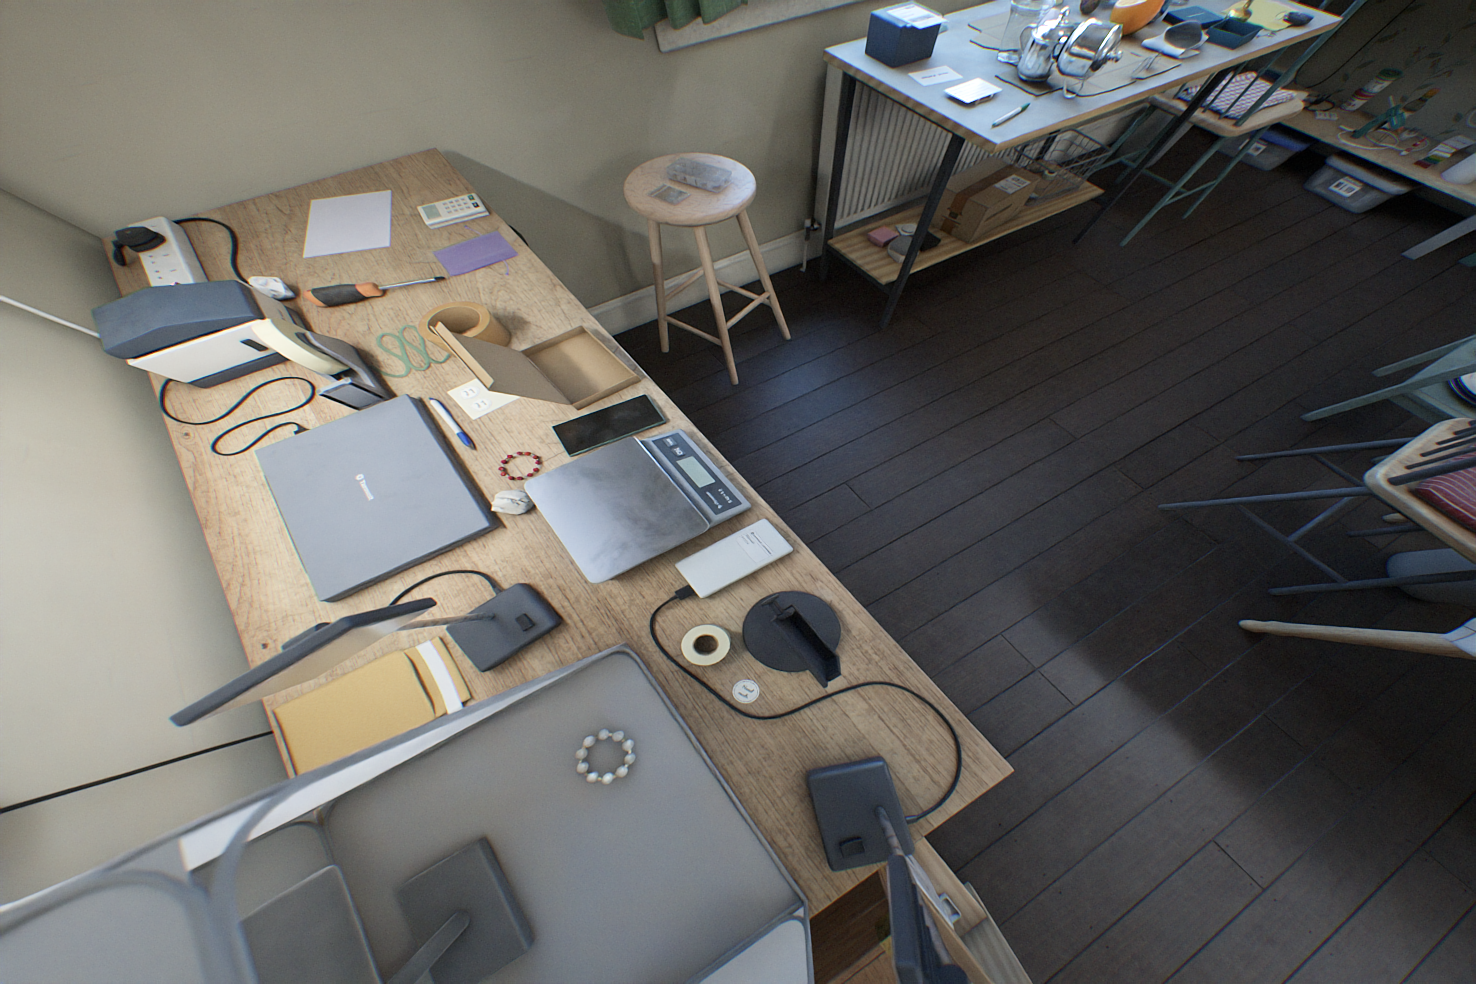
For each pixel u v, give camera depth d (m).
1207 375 1.488
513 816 0.398
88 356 0.573
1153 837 0.969
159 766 0.351
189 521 0.527
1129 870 0.945
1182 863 0.950
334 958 0.272
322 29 0.664
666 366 1.508
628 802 0.402
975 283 1.667
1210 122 1.355
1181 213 1.832
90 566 0.419
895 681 0.445
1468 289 1.649
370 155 0.820
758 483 1.325
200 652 0.442
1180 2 1.028
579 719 0.430
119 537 0.456
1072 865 0.949
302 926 0.273
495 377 0.494
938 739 0.424
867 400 1.449
